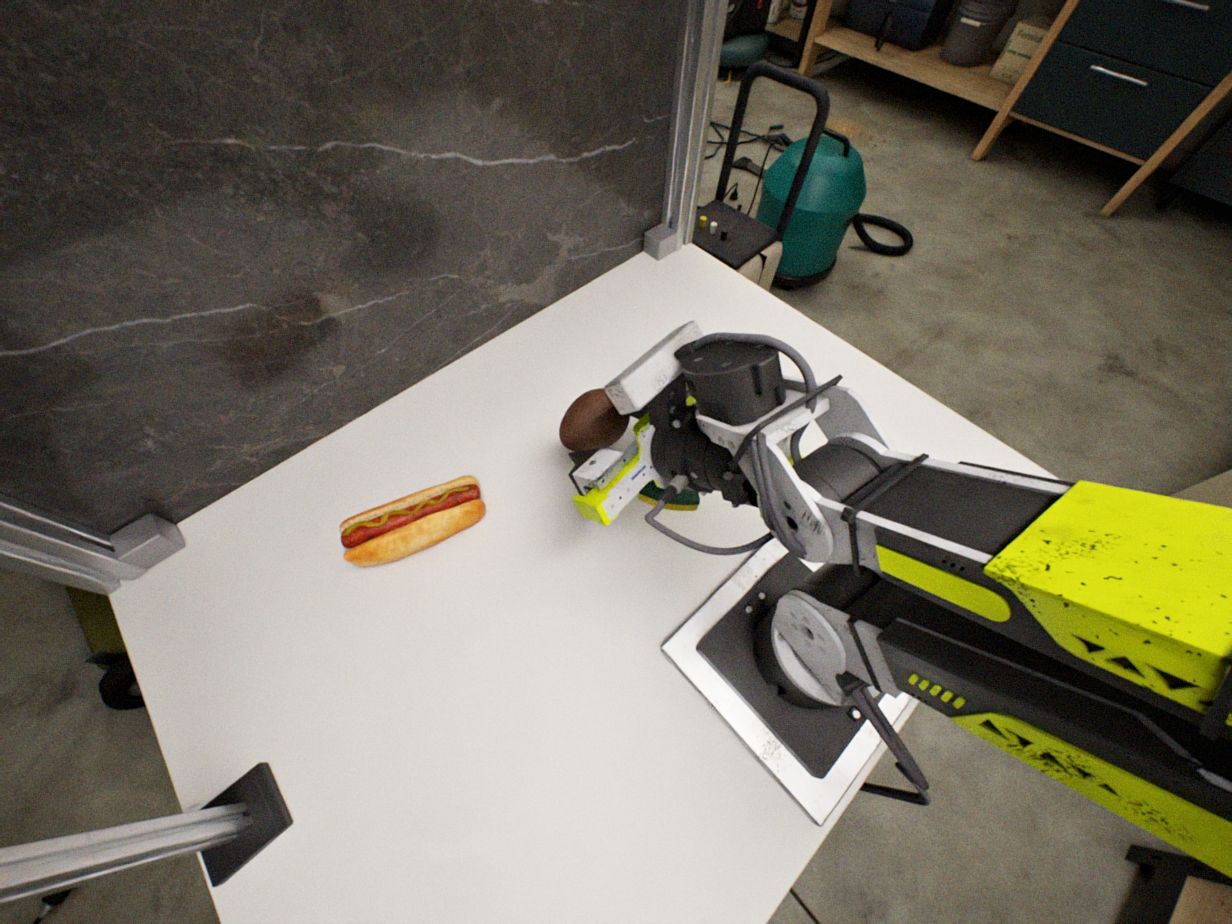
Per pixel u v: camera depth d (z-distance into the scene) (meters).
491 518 0.537
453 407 0.617
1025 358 1.643
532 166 0.543
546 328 0.692
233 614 0.482
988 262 1.909
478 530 0.529
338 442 0.589
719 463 0.334
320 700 0.442
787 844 0.389
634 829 0.393
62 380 0.382
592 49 0.502
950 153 2.339
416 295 0.550
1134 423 1.502
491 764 0.416
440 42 0.406
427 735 0.428
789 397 0.309
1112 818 0.985
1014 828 0.976
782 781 0.397
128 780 1.013
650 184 0.693
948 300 1.793
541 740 0.426
